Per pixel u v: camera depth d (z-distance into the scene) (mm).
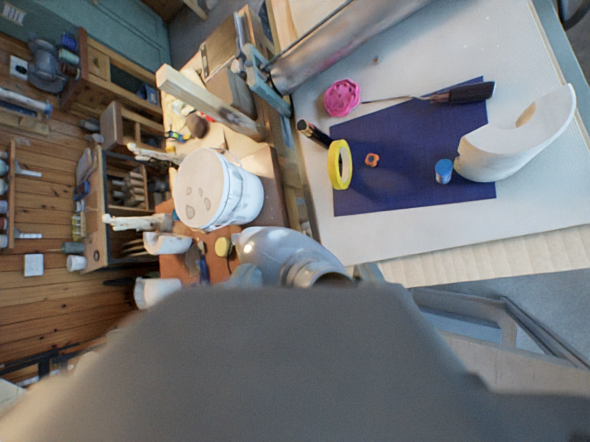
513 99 436
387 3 483
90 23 1977
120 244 2165
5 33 1850
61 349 1576
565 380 460
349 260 587
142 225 969
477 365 532
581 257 391
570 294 975
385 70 560
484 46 462
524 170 424
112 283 1870
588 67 976
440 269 495
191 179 690
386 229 544
